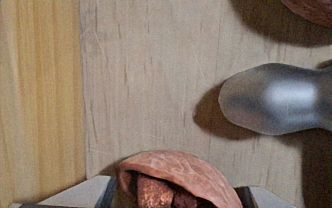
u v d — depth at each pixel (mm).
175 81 139
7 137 128
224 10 125
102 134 159
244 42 125
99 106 156
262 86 106
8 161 131
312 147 126
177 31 133
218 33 128
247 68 127
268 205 119
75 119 153
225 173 141
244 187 134
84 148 163
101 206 118
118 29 142
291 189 133
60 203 111
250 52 125
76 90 151
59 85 140
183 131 143
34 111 129
